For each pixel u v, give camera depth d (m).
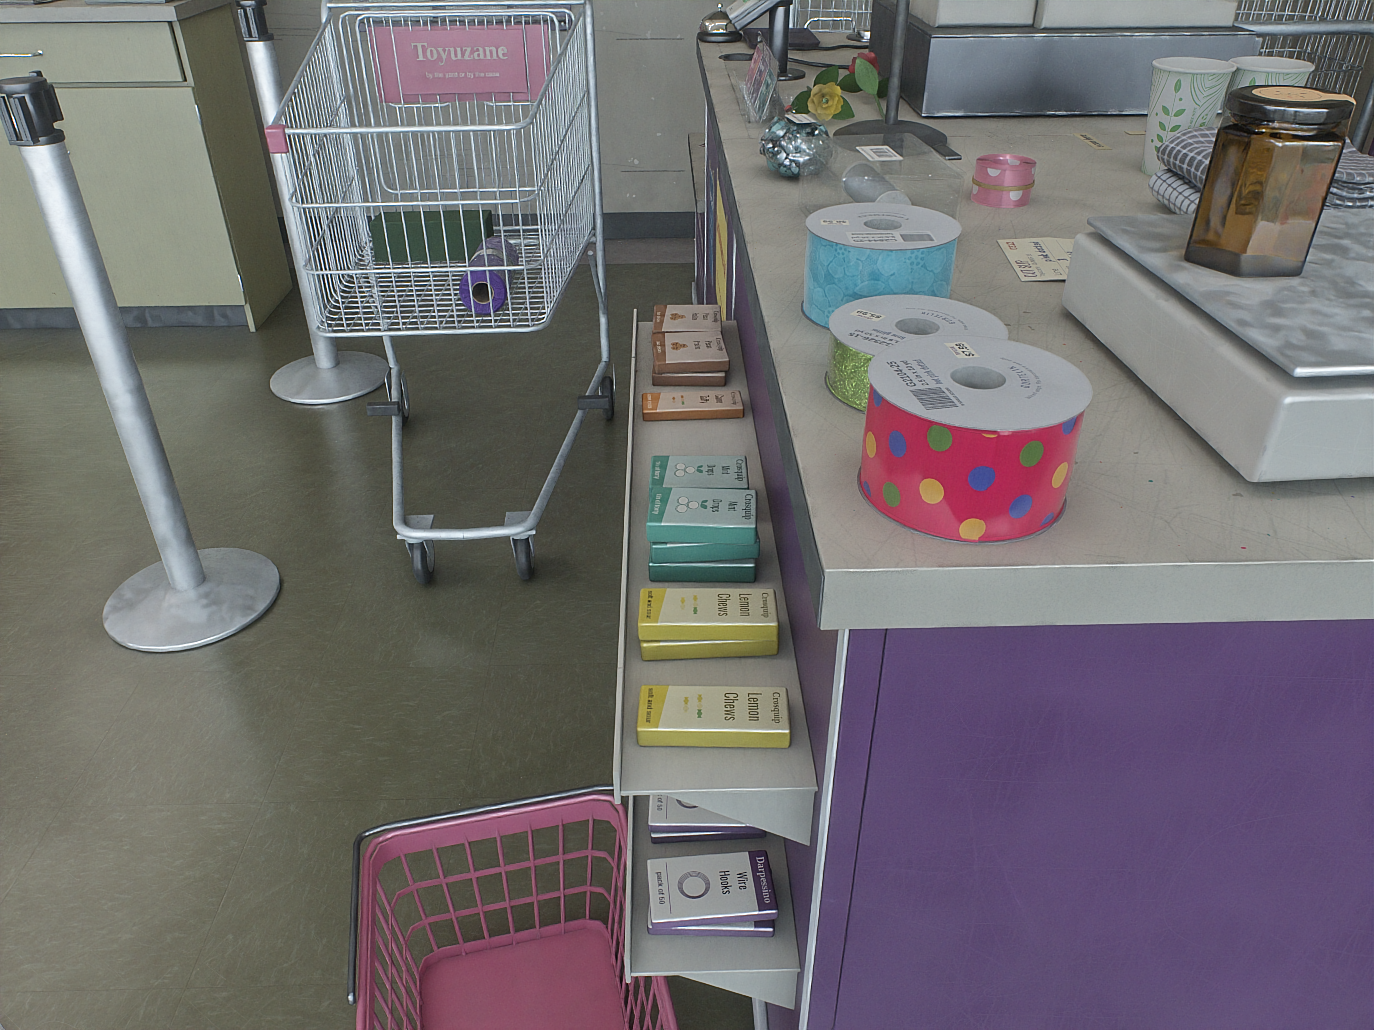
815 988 0.720
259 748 1.652
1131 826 0.634
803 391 0.660
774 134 1.071
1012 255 0.878
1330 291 0.601
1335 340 0.541
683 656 0.769
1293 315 0.570
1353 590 0.510
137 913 1.394
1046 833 0.635
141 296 3.018
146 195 2.859
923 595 0.505
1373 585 0.508
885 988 0.722
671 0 3.406
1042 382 0.518
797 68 1.660
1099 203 1.011
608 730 1.681
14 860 1.469
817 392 0.659
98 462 2.438
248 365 2.900
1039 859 0.649
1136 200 1.019
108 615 1.920
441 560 2.091
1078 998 0.735
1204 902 0.677
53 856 1.475
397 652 1.849
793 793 0.683
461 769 1.611
